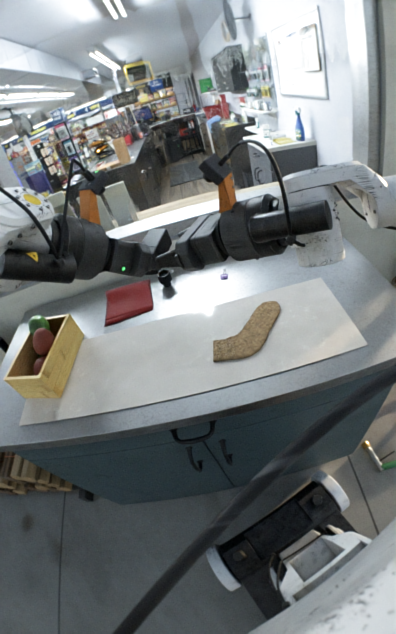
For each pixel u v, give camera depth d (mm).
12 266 254
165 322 728
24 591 877
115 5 1593
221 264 868
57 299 971
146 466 784
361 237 981
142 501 1102
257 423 673
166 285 837
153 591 53
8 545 1061
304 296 686
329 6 1024
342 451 1016
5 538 1091
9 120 5310
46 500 1256
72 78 2967
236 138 3277
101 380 629
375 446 1150
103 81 4766
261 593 718
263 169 2222
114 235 915
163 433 639
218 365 594
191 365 609
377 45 555
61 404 598
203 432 662
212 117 4116
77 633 738
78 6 1442
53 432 548
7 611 790
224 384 556
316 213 281
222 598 827
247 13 1997
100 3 1528
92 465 744
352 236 973
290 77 1835
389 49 544
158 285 860
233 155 3424
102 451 678
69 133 2200
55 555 1025
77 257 342
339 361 533
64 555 1025
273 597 699
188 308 751
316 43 1293
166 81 5459
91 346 722
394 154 770
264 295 720
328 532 503
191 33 3483
